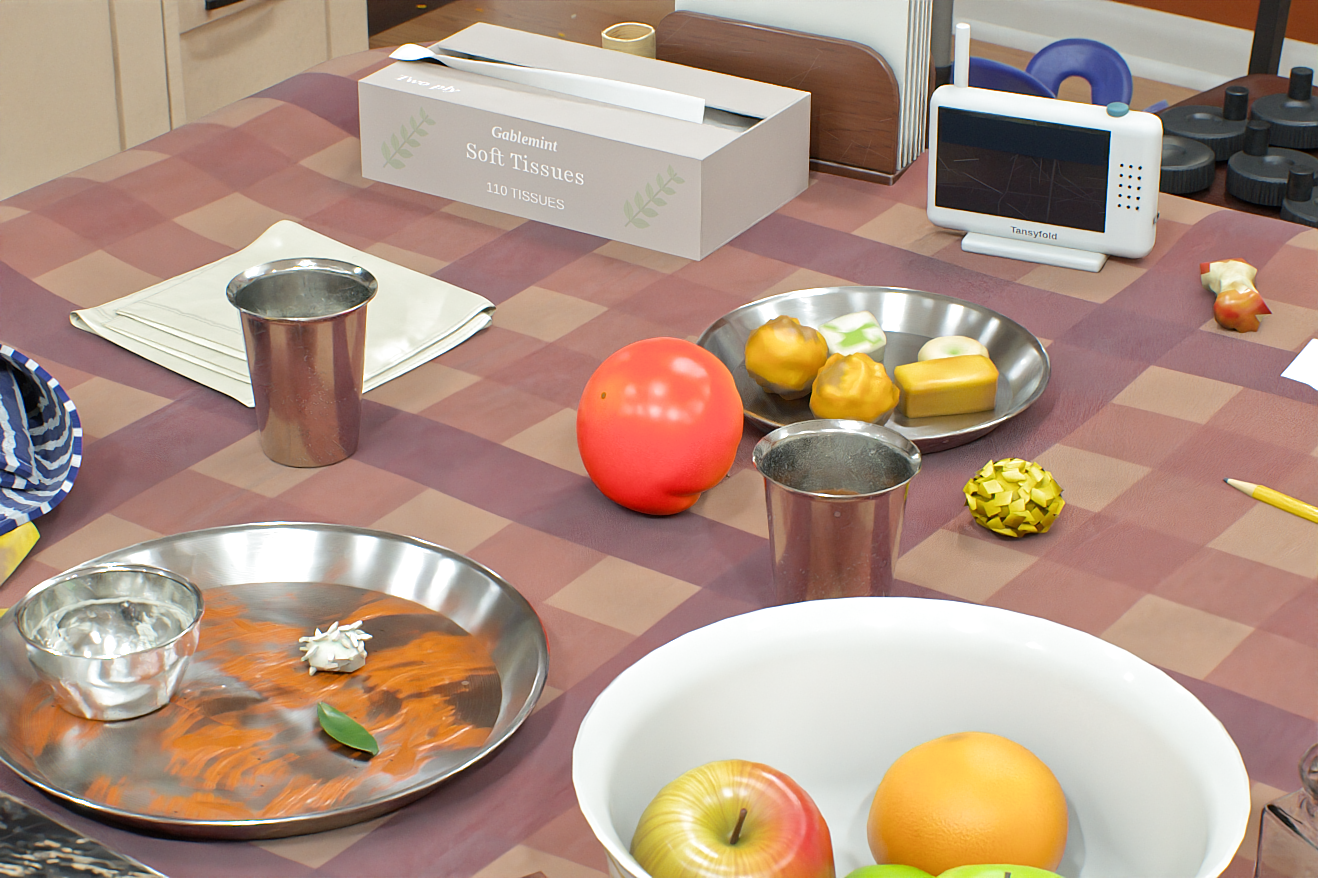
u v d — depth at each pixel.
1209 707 1.272
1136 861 1.119
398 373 1.551
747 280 1.660
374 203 1.754
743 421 1.507
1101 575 1.371
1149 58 4.115
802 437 1.314
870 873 1.074
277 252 1.668
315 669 1.284
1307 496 1.436
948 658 1.157
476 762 1.231
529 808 1.198
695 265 1.678
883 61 1.745
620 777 1.088
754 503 1.431
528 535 1.402
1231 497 1.436
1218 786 1.060
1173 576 1.371
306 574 1.358
